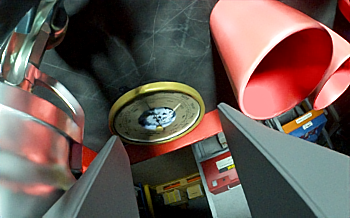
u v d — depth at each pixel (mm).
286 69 172
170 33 181
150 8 153
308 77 151
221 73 246
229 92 284
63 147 72
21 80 66
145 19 162
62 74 184
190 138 304
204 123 308
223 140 1647
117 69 202
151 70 216
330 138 1227
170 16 165
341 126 1025
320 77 137
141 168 2704
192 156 2759
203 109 249
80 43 162
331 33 140
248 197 57
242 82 115
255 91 175
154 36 180
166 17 165
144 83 221
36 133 55
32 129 54
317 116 1125
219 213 1756
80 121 94
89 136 292
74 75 190
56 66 173
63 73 183
